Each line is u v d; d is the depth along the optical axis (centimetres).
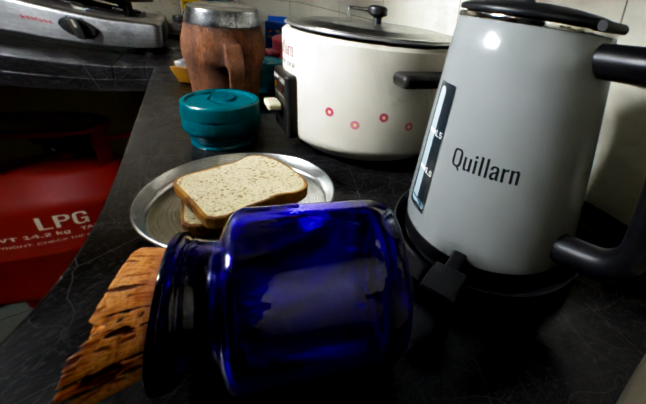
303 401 18.2
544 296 25.4
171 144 44.6
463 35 23.8
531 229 24.1
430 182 27.0
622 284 30.2
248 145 47.3
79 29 79.8
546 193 23.4
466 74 23.4
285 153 46.5
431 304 25.9
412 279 28.0
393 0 80.1
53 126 123.6
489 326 24.6
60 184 97.5
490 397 19.7
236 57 50.4
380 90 38.9
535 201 23.4
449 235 25.9
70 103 122.7
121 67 77.8
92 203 99.4
